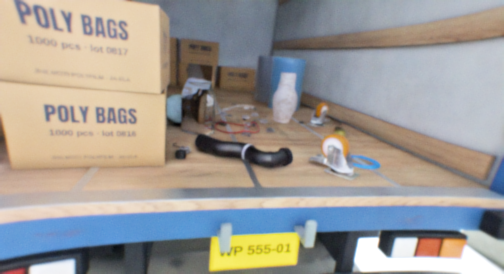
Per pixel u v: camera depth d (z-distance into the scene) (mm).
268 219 833
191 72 1356
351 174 1026
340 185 949
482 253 2106
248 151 1048
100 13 798
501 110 1053
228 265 881
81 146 885
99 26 806
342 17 2037
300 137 1496
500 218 949
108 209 725
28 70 814
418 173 1133
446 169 1212
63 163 889
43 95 823
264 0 3459
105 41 818
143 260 864
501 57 1070
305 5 2685
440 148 1220
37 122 839
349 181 989
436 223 968
